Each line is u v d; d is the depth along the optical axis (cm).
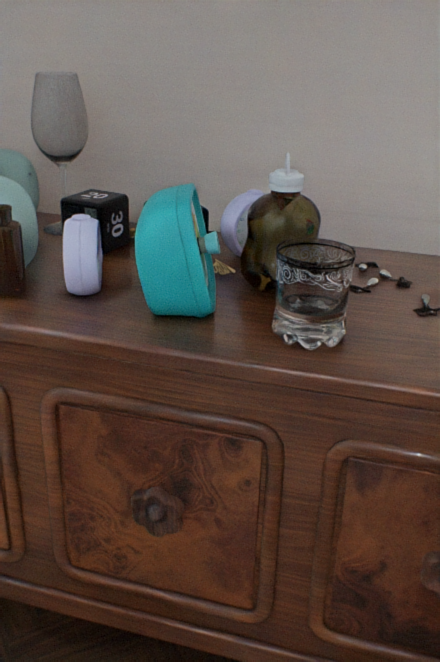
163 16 100.6
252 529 77.5
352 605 77.8
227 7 97.6
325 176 103.1
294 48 97.2
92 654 94.2
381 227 103.8
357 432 69.1
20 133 114.5
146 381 73.0
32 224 85.0
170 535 81.4
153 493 78.2
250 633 84.5
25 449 82.9
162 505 78.4
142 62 104.1
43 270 89.2
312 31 95.7
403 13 91.7
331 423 69.5
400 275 90.8
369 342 71.9
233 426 72.1
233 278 88.2
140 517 80.4
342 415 68.0
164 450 76.6
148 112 106.9
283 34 96.9
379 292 85.0
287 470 73.3
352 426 69.0
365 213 103.6
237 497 76.3
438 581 72.2
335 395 66.0
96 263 77.7
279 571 79.2
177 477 77.6
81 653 94.3
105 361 73.5
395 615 76.6
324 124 100.2
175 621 86.7
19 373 78.4
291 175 79.6
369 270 92.3
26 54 108.8
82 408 77.7
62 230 96.2
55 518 85.0
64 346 72.6
